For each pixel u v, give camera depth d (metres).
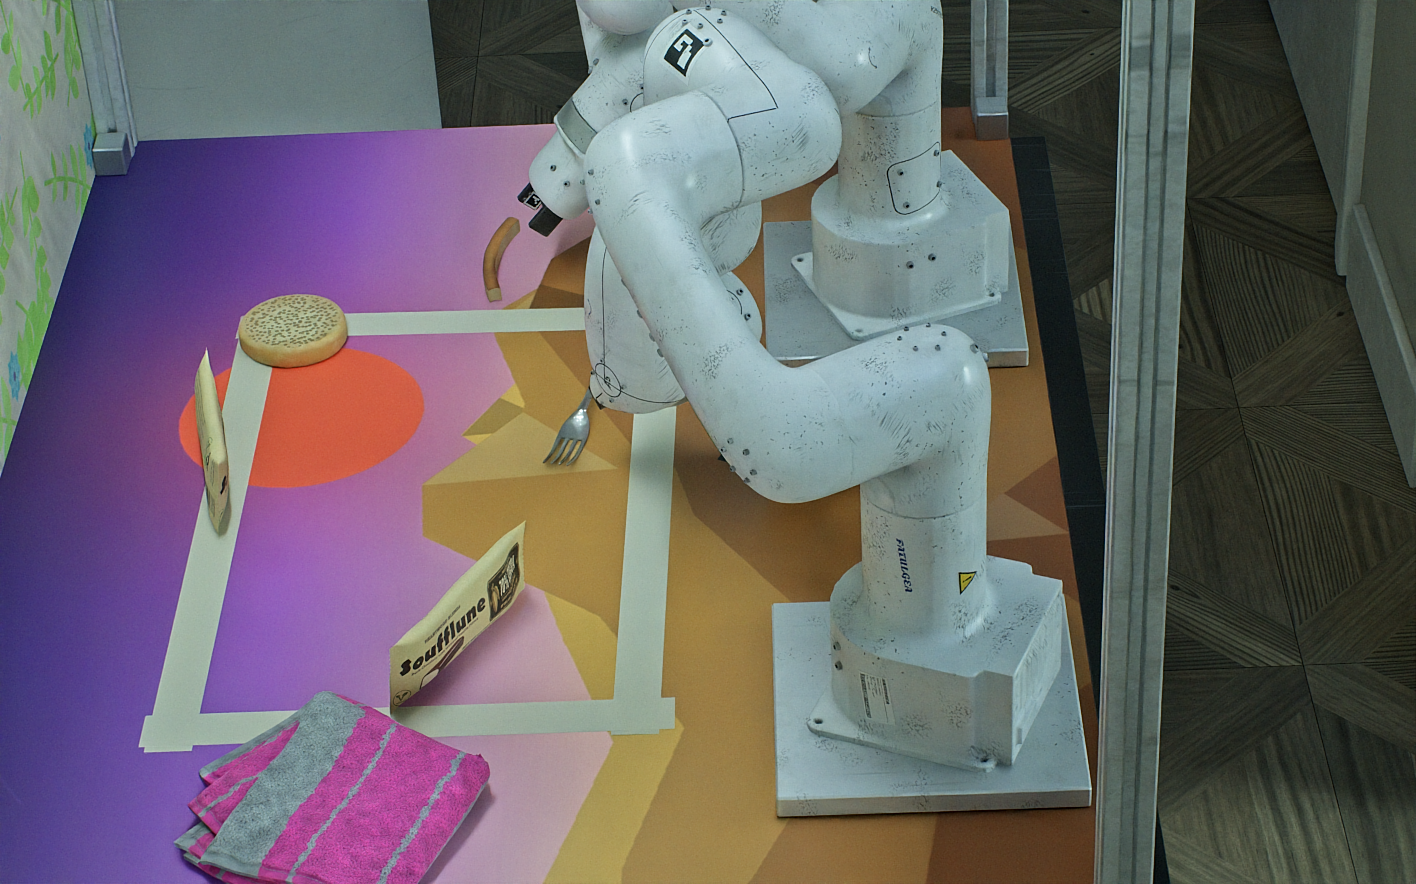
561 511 2.297
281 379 2.456
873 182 2.396
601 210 1.942
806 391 1.878
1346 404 3.651
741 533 2.265
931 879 1.964
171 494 2.338
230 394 2.442
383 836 1.978
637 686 2.131
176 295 2.563
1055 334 2.460
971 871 1.969
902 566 1.977
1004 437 2.345
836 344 2.426
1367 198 3.763
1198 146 4.143
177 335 2.514
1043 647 2.034
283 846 1.975
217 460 2.266
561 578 2.232
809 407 1.873
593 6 2.434
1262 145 4.137
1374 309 3.670
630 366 2.142
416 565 2.253
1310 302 3.828
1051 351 2.441
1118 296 1.547
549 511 2.298
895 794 2.005
